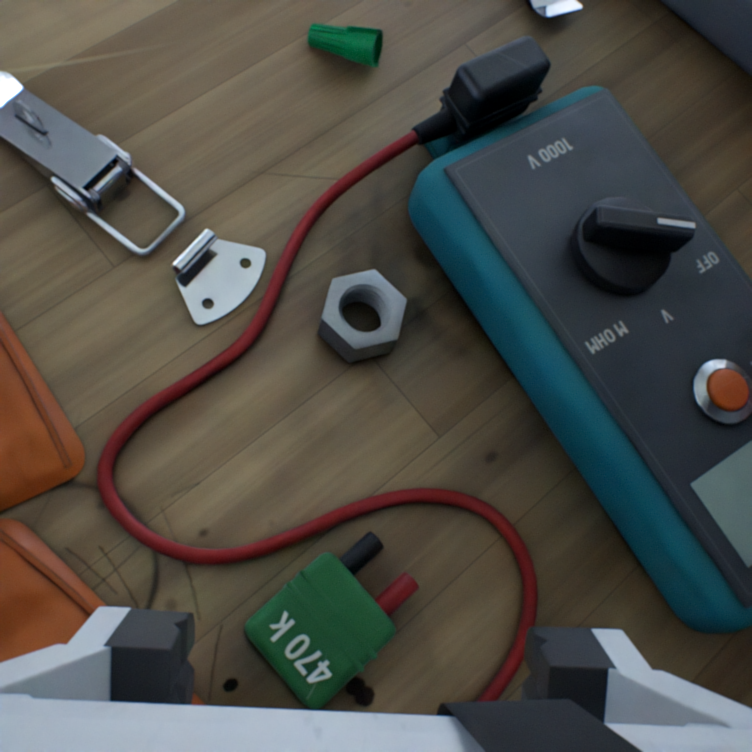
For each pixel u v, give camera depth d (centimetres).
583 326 31.3
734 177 39.9
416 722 8.4
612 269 31.1
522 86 33.3
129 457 31.1
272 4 38.2
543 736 7.7
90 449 31.0
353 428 33.0
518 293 31.6
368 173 34.0
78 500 30.4
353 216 35.7
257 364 33.0
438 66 38.8
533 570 32.0
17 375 30.6
